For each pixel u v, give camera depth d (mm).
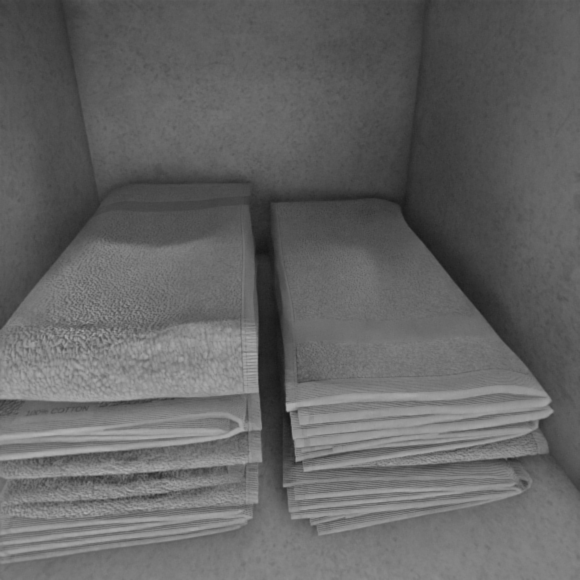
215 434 248
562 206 340
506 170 413
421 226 624
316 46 586
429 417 278
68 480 281
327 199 675
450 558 292
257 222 678
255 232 685
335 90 611
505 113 410
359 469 306
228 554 297
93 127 597
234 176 645
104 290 320
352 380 288
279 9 564
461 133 497
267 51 582
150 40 562
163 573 287
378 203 543
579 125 320
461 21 486
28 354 236
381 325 347
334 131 634
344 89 612
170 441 249
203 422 246
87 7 541
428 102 583
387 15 580
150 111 597
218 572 287
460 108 497
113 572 288
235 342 245
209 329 249
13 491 275
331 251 464
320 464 280
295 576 284
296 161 646
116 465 268
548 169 355
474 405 277
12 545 278
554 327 355
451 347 317
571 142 328
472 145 473
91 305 302
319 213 538
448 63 521
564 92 333
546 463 355
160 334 247
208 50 574
